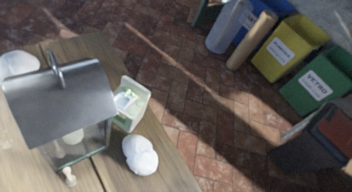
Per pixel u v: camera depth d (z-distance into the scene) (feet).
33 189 1.476
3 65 1.707
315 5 6.107
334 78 5.244
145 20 6.744
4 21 5.201
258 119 5.763
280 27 5.892
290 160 4.698
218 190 4.367
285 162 4.843
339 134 3.933
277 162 5.044
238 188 4.512
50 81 1.077
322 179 5.258
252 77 6.669
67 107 1.097
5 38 4.945
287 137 5.198
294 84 6.145
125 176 1.692
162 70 5.768
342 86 5.157
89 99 1.156
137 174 1.726
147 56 5.901
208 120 5.279
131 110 1.680
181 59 6.212
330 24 5.983
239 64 6.339
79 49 2.264
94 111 1.180
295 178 5.054
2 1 5.533
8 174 1.484
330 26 6.000
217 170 4.608
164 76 5.671
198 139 4.903
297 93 6.156
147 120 2.025
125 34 6.139
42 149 1.146
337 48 5.907
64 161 1.586
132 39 6.106
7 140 1.598
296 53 5.783
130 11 6.786
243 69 6.763
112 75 2.198
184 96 5.484
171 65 5.965
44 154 1.207
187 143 4.766
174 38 6.654
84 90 1.135
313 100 5.838
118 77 2.205
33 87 1.034
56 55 2.140
